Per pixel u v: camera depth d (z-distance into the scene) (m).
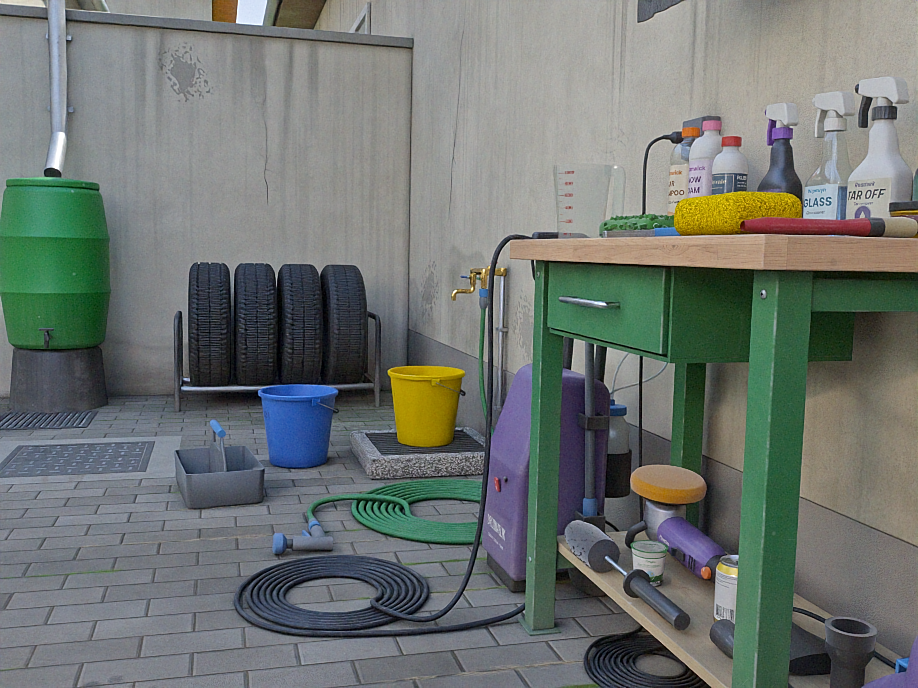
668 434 2.153
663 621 1.481
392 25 5.461
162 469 3.172
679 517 1.753
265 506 2.749
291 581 2.102
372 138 4.910
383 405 4.572
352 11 7.040
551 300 1.769
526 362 3.138
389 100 4.912
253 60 4.706
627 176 2.359
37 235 4.054
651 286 1.362
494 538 2.185
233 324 4.821
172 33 4.590
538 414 1.830
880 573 1.466
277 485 2.994
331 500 2.759
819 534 1.614
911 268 1.053
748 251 1.026
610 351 2.468
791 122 1.537
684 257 1.167
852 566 1.531
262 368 4.304
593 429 2.011
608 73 2.468
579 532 1.751
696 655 1.357
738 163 1.667
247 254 4.801
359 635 1.832
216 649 1.767
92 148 4.549
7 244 4.094
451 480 3.045
